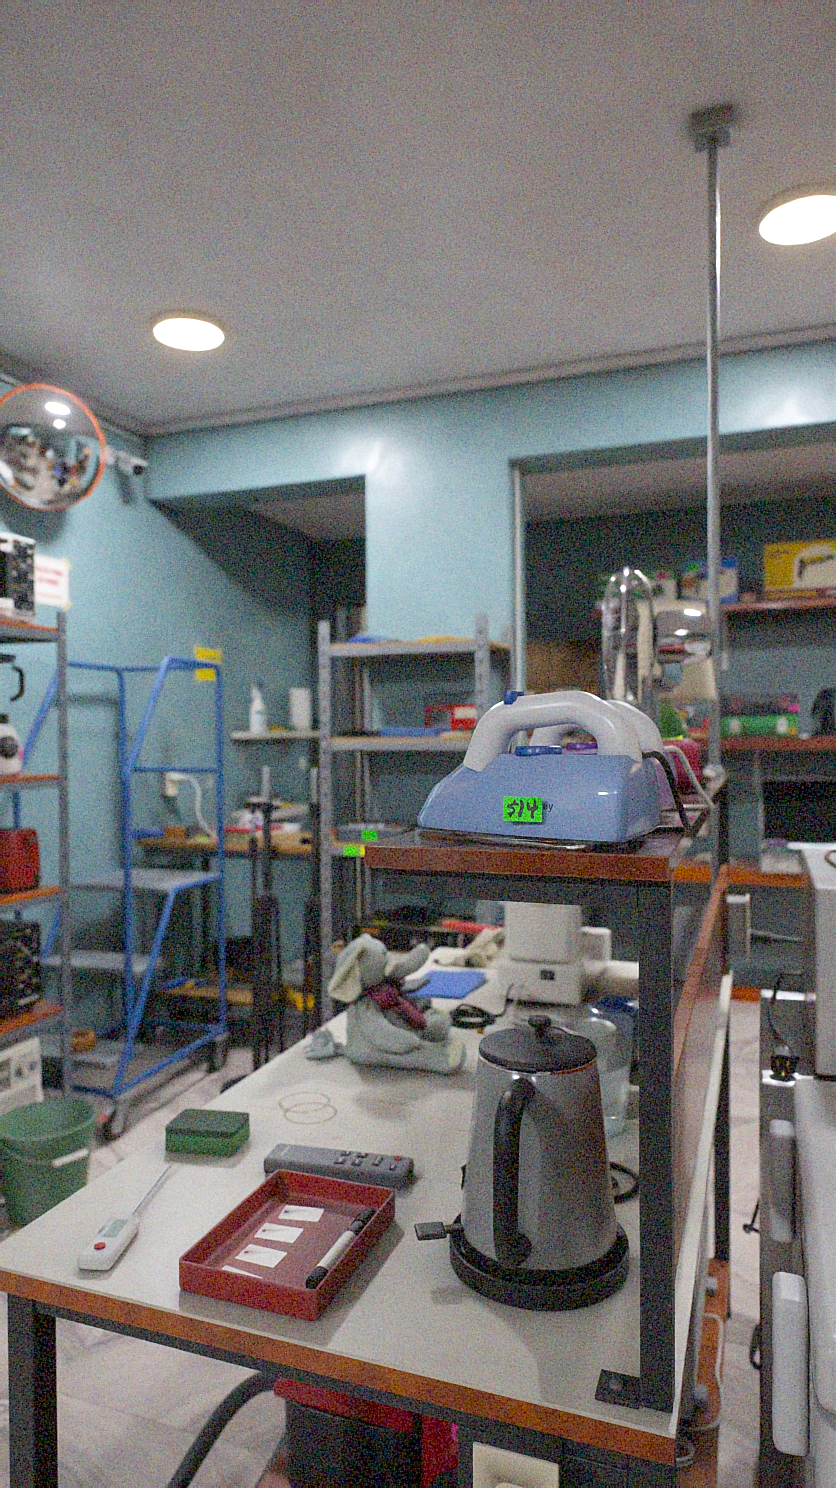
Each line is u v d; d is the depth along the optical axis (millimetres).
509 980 1817
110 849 3742
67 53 1780
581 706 768
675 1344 806
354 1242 917
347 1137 1224
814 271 2647
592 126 2006
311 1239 970
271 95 1901
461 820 809
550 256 2552
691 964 1148
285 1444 1509
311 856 3447
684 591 4325
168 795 4109
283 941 5094
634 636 1681
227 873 4561
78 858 3567
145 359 3231
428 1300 871
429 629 3518
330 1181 1048
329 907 3266
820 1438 685
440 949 2284
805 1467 828
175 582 4161
